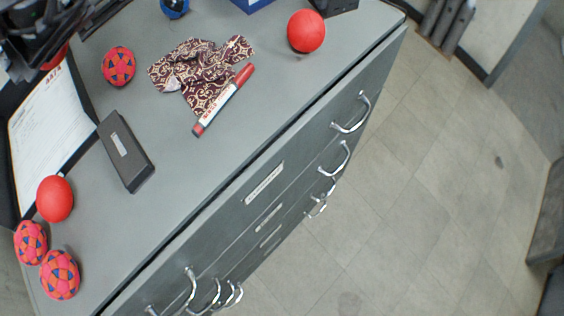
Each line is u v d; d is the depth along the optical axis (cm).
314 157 58.9
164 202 34.5
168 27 48.0
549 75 175.3
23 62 18.8
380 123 144.9
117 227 33.0
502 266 111.1
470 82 160.4
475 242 117.7
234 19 48.1
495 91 158.8
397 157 136.9
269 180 44.3
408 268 114.9
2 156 34.9
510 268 110.1
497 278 108.8
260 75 42.5
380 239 120.7
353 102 54.9
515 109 153.3
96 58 45.9
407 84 156.5
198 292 58.4
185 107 40.3
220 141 38.0
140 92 41.7
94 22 49.2
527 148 140.2
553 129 148.2
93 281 29.8
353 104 56.0
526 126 147.7
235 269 73.2
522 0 98.5
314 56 44.2
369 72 50.0
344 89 44.8
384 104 150.0
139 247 32.1
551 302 85.6
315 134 48.5
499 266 111.3
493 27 128.5
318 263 117.1
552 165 133.8
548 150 140.0
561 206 97.3
